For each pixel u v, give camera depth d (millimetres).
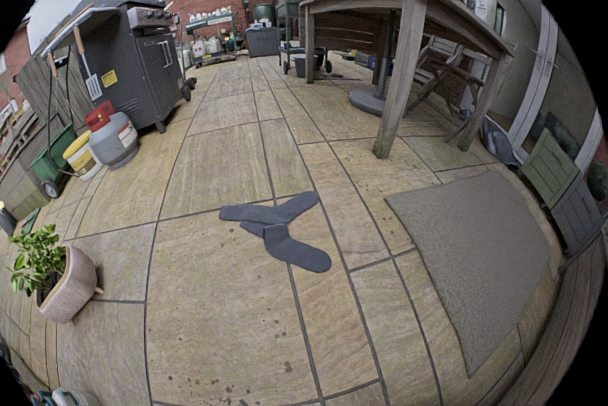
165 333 369
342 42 1284
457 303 368
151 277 468
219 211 623
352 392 284
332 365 333
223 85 1613
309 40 1173
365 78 1710
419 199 614
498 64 377
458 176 711
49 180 625
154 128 1123
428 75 1302
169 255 517
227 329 393
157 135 1039
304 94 1292
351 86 1464
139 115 887
